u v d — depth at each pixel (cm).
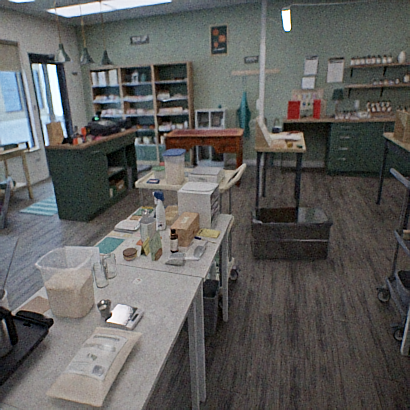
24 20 573.8
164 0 534.4
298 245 303.4
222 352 204.5
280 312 237.5
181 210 195.1
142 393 89.7
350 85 553.4
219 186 222.9
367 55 546.7
